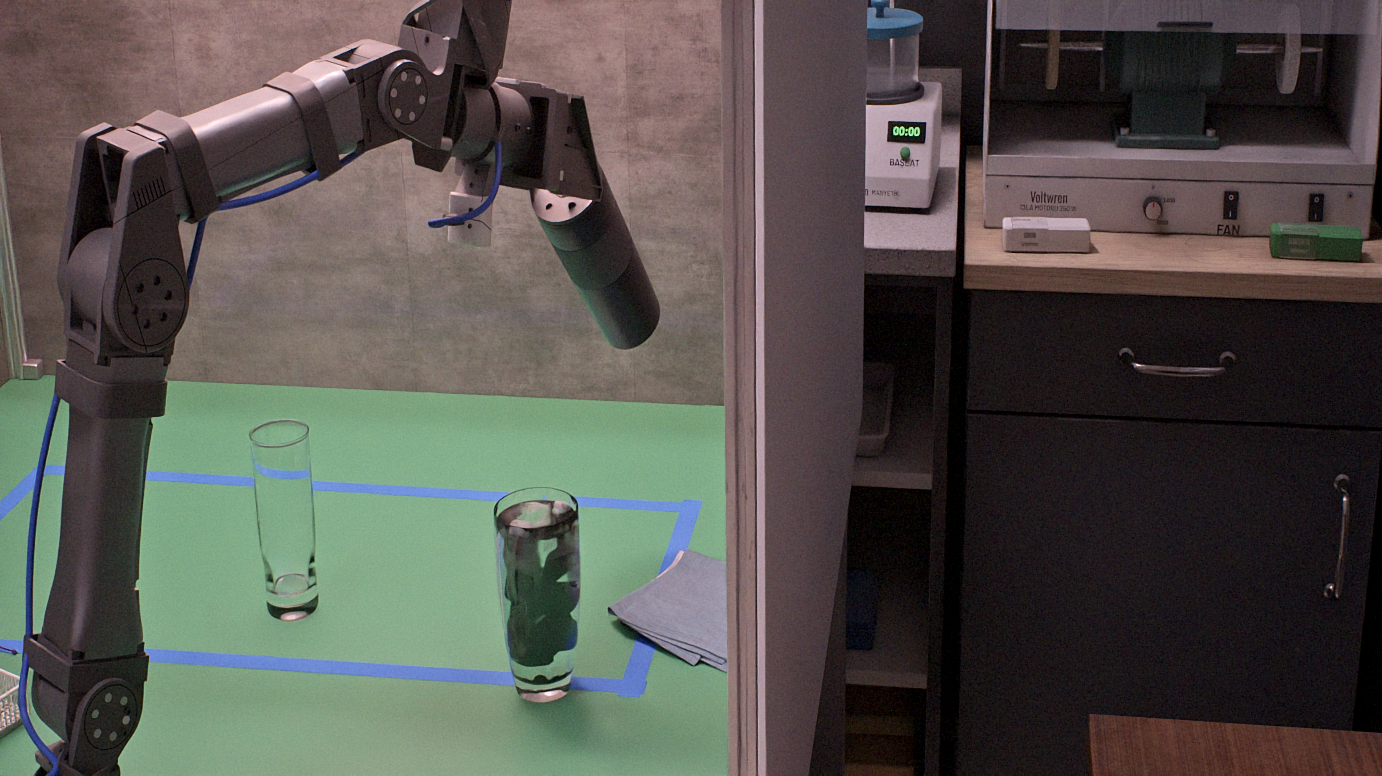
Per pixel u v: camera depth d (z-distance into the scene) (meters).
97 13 2.209
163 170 1.304
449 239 1.572
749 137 1.081
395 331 2.274
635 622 1.758
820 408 1.565
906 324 2.819
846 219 1.823
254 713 1.657
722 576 1.825
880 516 2.847
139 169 1.290
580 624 1.785
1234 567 2.412
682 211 2.173
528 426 2.196
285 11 2.173
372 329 2.278
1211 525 2.399
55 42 2.228
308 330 2.291
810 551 1.506
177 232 1.321
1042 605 2.467
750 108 1.076
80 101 2.246
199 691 1.691
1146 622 2.453
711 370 2.227
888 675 2.452
